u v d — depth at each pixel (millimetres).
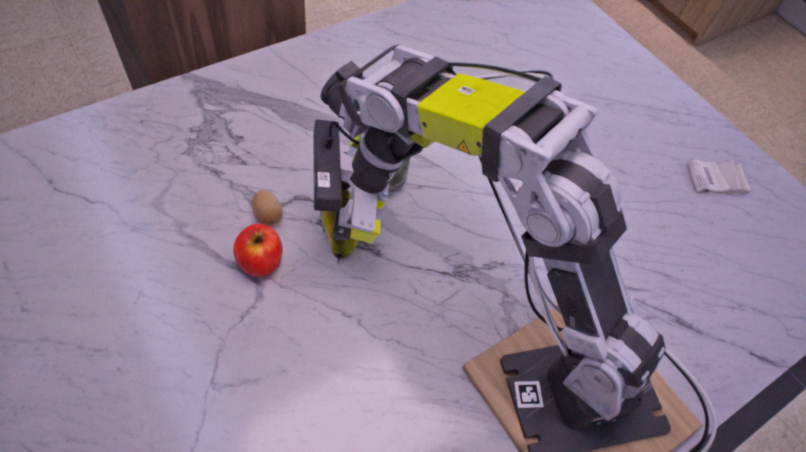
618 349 593
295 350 750
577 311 585
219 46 1161
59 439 668
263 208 809
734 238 910
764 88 2294
